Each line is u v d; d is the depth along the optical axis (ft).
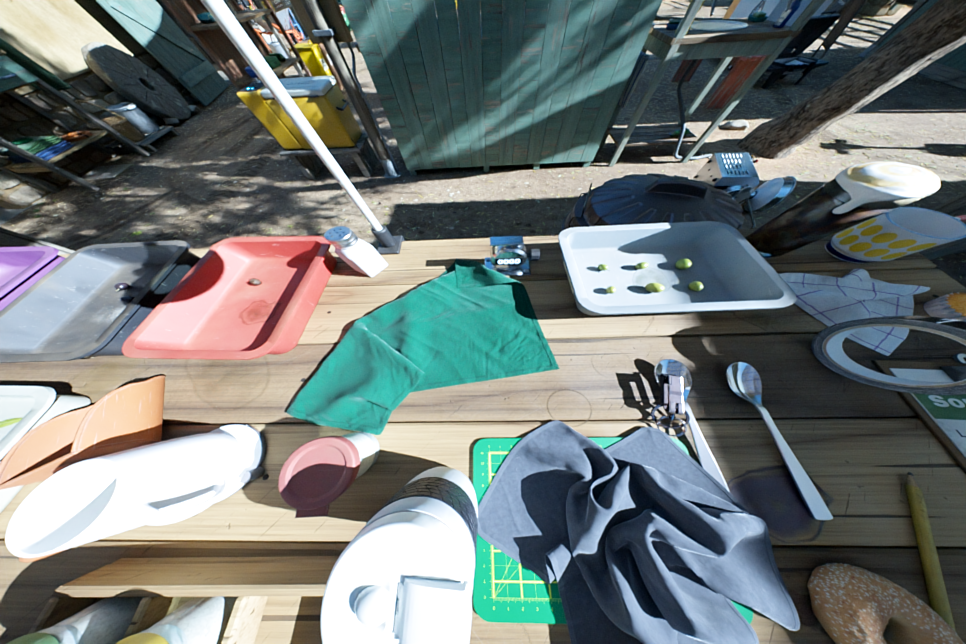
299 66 9.640
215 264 1.176
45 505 0.550
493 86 4.798
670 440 0.784
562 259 1.253
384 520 0.439
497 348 0.995
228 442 0.765
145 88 8.748
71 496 0.587
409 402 0.900
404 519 0.433
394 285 1.210
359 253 1.075
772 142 6.275
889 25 12.842
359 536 0.422
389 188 6.515
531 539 0.671
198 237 5.738
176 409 0.925
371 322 1.088
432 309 1.108
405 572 0.385
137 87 8.574
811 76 9.462
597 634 0.579
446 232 5.436
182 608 0.569
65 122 7.480
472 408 0.878
